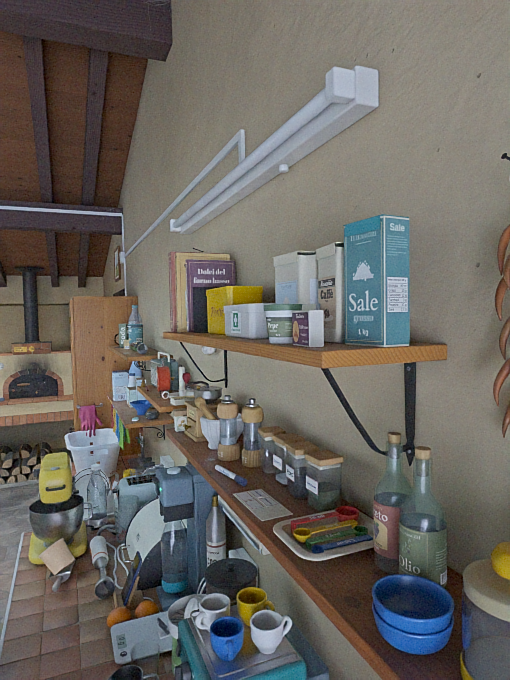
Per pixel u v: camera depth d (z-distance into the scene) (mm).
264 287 1234
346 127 845
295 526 752
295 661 840
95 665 1257
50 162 3488
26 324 5482
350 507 813
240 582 1055
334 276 709
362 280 644
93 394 3241
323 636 1011
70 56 2543
